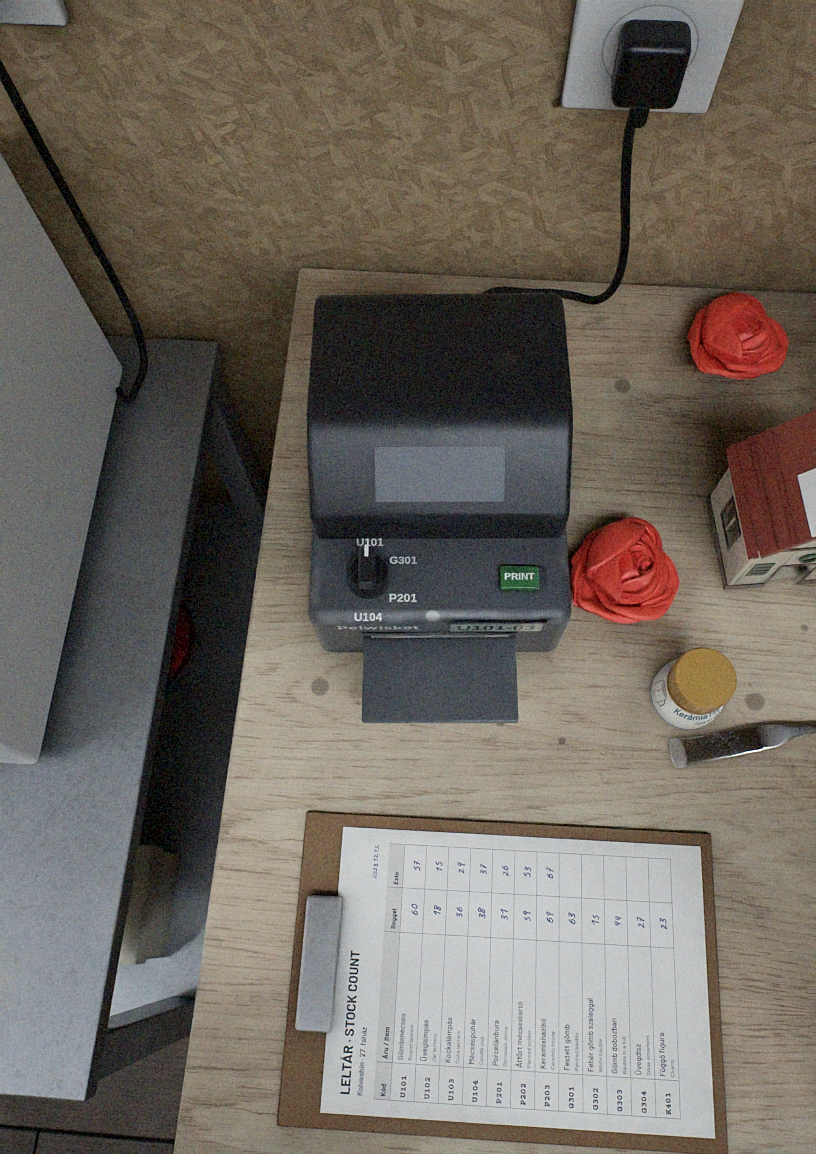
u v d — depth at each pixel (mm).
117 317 769
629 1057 495
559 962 512
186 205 639
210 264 696
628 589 567
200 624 1030
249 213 642
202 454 758
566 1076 492
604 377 649
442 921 520
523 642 547
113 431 754
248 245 673
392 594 514
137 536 721
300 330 667
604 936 516
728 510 581
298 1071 495
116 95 555
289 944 521
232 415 868
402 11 490
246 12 497
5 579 577
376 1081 492
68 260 704
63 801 649
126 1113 1282
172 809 959
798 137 547
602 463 625
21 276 574
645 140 557
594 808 545
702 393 643
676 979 508
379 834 538
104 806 648
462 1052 497
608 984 507
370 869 531
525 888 526
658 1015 502
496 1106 487
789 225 615
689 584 594
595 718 564
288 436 637
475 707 522
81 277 723
